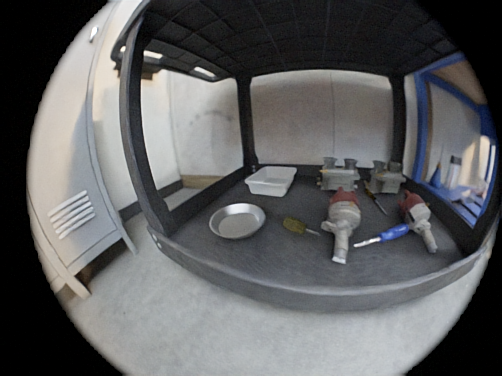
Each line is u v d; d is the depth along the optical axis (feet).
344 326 0.550
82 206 0.573
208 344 0.486
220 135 2.775
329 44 0.922
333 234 0.946
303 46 1.056
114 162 1.736
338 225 0.825
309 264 0.727
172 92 2.741
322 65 1.490
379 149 1.841
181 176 3.730
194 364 0.272
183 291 0.947
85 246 0.510
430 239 0.446
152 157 2.735
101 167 1.432
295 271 0.694
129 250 1.293
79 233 0.471
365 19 0.351
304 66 1.601
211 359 0.358
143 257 1.252
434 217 0.687
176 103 2.830
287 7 0.458
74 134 0.399
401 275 0.423
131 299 0.624
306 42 0.965
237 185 2.136
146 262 1.188
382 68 1.050
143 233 1.738
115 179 1.788
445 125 0.913
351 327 0.517
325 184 1.728
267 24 0.691
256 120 2.415
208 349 0.441
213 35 0.760
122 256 1.137
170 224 1.008
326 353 0.372
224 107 2.502
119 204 1.878
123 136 0.538
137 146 0.686
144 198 0.664
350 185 1.446
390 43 0.486
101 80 0.854
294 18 0.592
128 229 1.767
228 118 2.570
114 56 0.379
